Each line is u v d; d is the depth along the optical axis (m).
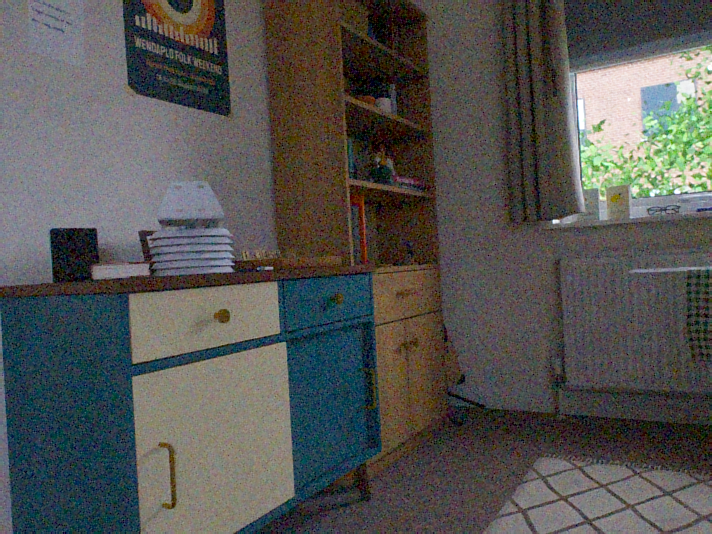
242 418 1.381
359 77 2.637
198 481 1.255
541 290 2.856
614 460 2.153
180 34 1.842
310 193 2.093
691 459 2.119
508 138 2.769
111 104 1.614
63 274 1.318
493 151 2.957
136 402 1.131
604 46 2.755
